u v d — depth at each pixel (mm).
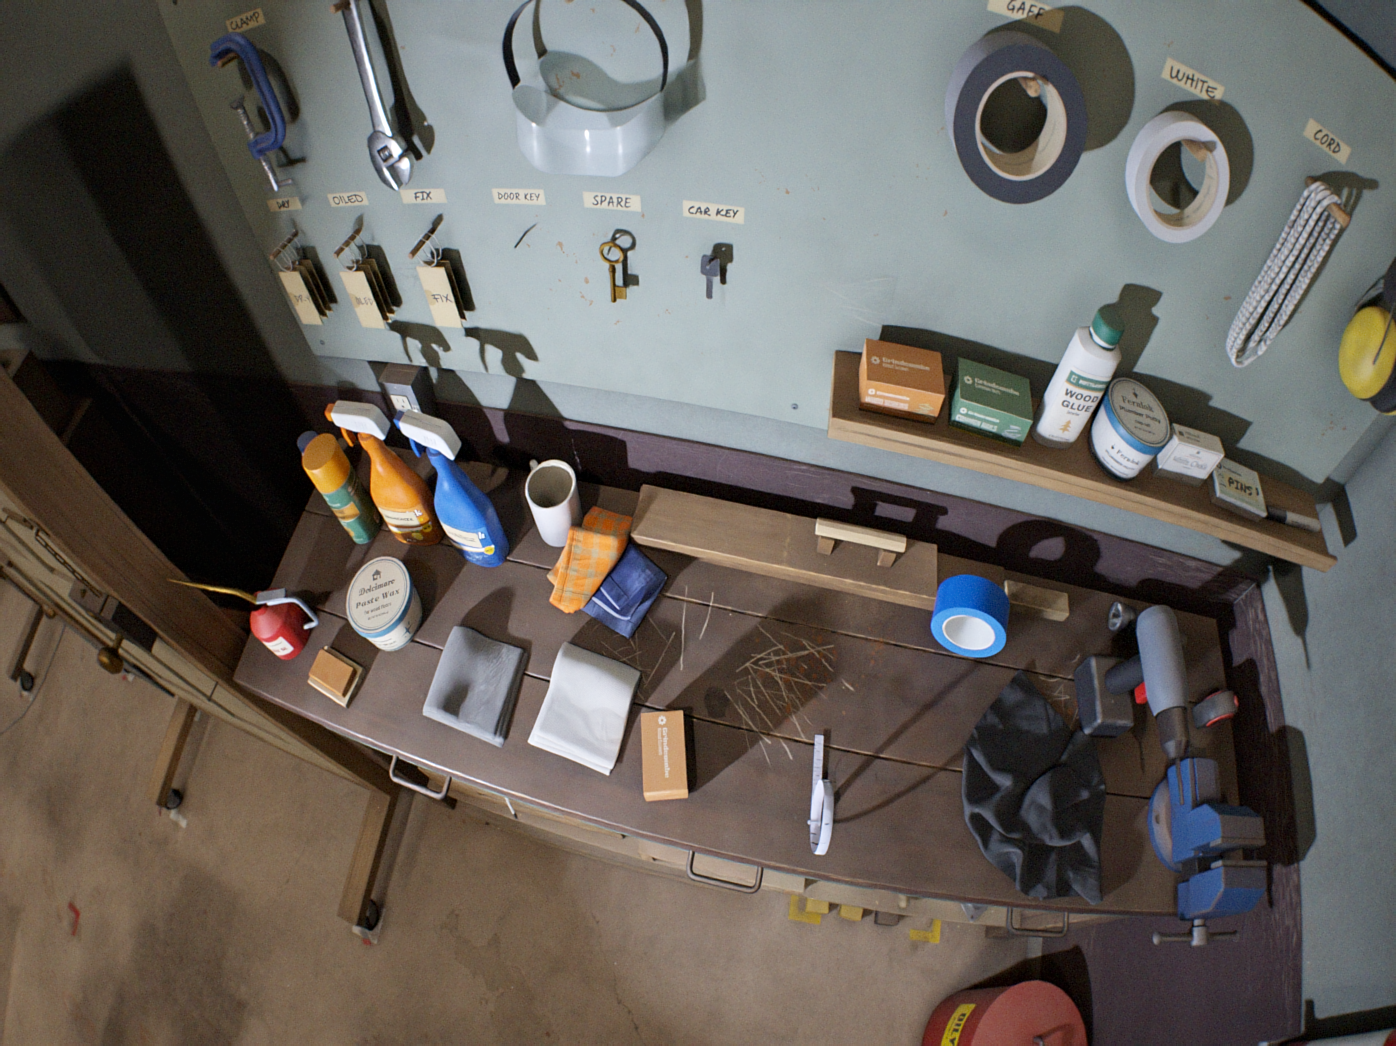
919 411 668
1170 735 620
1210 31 327
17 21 449
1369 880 442
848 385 709
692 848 806
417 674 906
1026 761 809
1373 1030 348
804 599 945
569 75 543
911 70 466
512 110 582
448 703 864
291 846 1594
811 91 508
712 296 695
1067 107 389
